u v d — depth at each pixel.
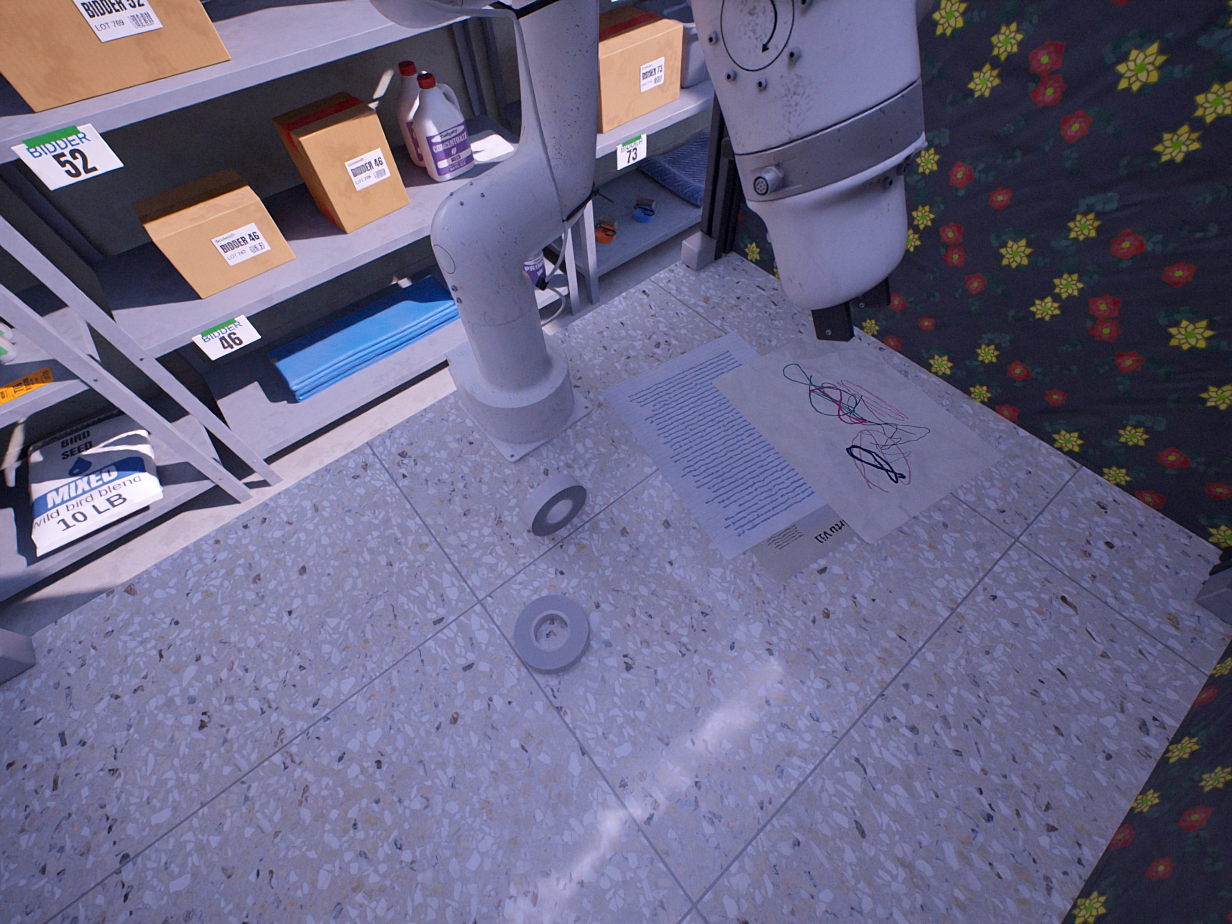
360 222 1.437
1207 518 0.541
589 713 0.484
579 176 0.486
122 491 1.415
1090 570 0.541
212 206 1.236
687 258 0.821
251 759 0.474
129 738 0.487
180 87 0.981
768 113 0.210
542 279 0.536
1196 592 0.525
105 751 0.482
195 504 1.642
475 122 1.756
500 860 0.427
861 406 0.666
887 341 0.718
